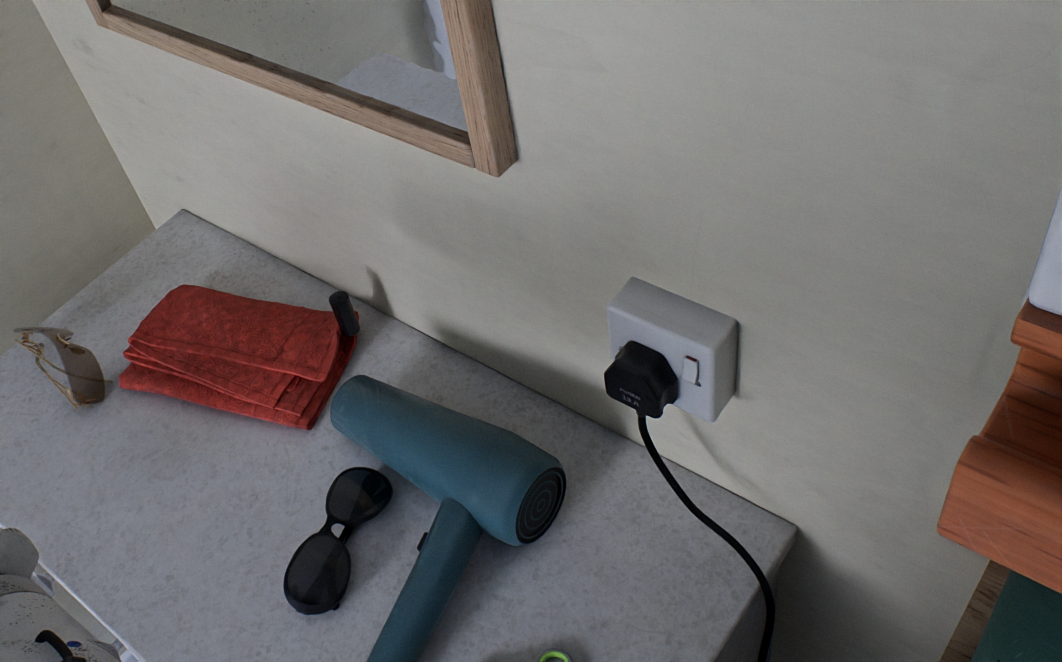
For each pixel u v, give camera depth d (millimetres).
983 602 657
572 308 820
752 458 793
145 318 1080
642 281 732
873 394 651
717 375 699
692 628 772
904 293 577
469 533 812
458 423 855
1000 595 486
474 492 809
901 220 544
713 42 548
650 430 868
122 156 1280
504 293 877
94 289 1184
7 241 1219
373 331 1052
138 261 1205
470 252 868
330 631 828
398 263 972
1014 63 446
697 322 696
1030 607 447
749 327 688
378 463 935
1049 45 431
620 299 724
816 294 624
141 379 1041
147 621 867
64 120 1219
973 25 447
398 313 1048
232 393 1003
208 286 1150
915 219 537
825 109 529
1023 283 519
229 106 986
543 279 820
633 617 787
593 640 780
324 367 996
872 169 534
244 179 1079
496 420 943
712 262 669
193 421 1014
